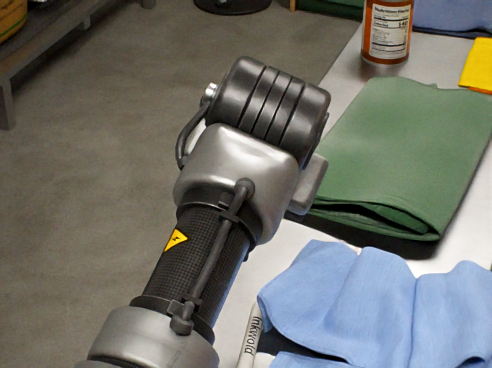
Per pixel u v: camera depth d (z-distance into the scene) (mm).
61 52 3249
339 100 1246
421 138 1107
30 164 2648
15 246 2332
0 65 2746
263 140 576
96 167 2635
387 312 862
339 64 1334
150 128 2812
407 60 1341
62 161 2661
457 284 870
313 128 574
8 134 2787
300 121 574
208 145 559
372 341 856
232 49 3259
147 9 3554
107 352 481
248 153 555
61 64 3171
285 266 958
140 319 488
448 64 1339
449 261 964
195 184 548
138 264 2279
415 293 910
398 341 832
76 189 2544
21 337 2057
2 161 2662
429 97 1202
